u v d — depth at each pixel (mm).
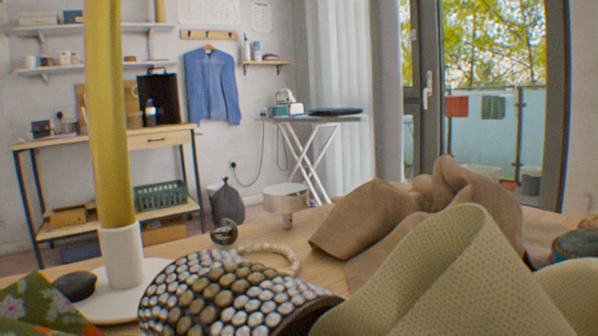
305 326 144
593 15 1201
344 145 2757
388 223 236
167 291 133
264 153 3323
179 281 134
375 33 2226
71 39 2285
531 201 2815
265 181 3372
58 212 2122
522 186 3034
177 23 2701
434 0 1980
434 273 111
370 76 2362
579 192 1393
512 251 82
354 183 2720
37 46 2160
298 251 252
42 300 115
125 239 185
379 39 2211
